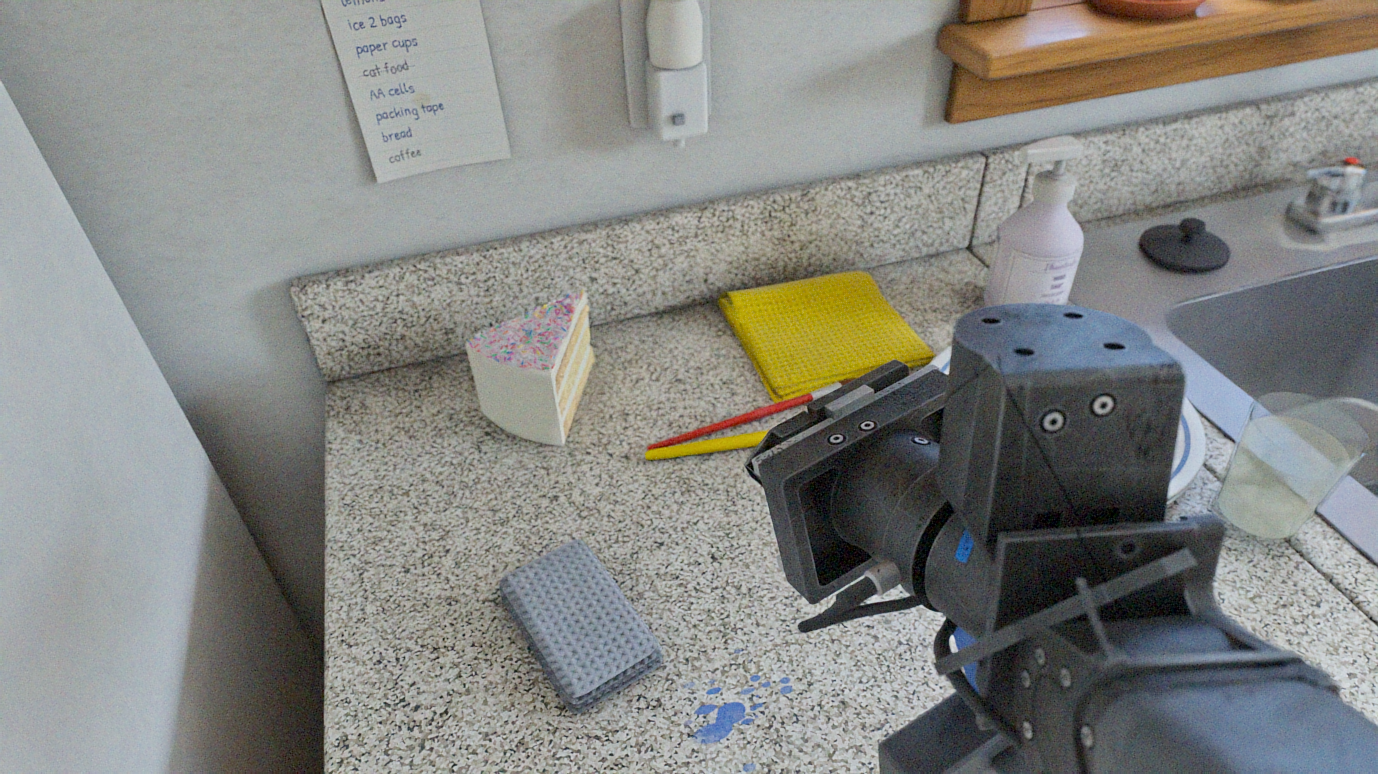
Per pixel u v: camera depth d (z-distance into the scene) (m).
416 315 0.747
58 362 0.514
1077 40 0.706
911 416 0.377
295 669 0.836
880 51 0.744
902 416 0.375
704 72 0.667
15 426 0.453
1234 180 0.942
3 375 0.453
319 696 0.897
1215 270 0.835
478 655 0.550
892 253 0.862
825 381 0.731
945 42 0.738
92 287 0.583
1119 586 0.255
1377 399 0.953
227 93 0.614
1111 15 0.742
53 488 0.476
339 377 0.762
